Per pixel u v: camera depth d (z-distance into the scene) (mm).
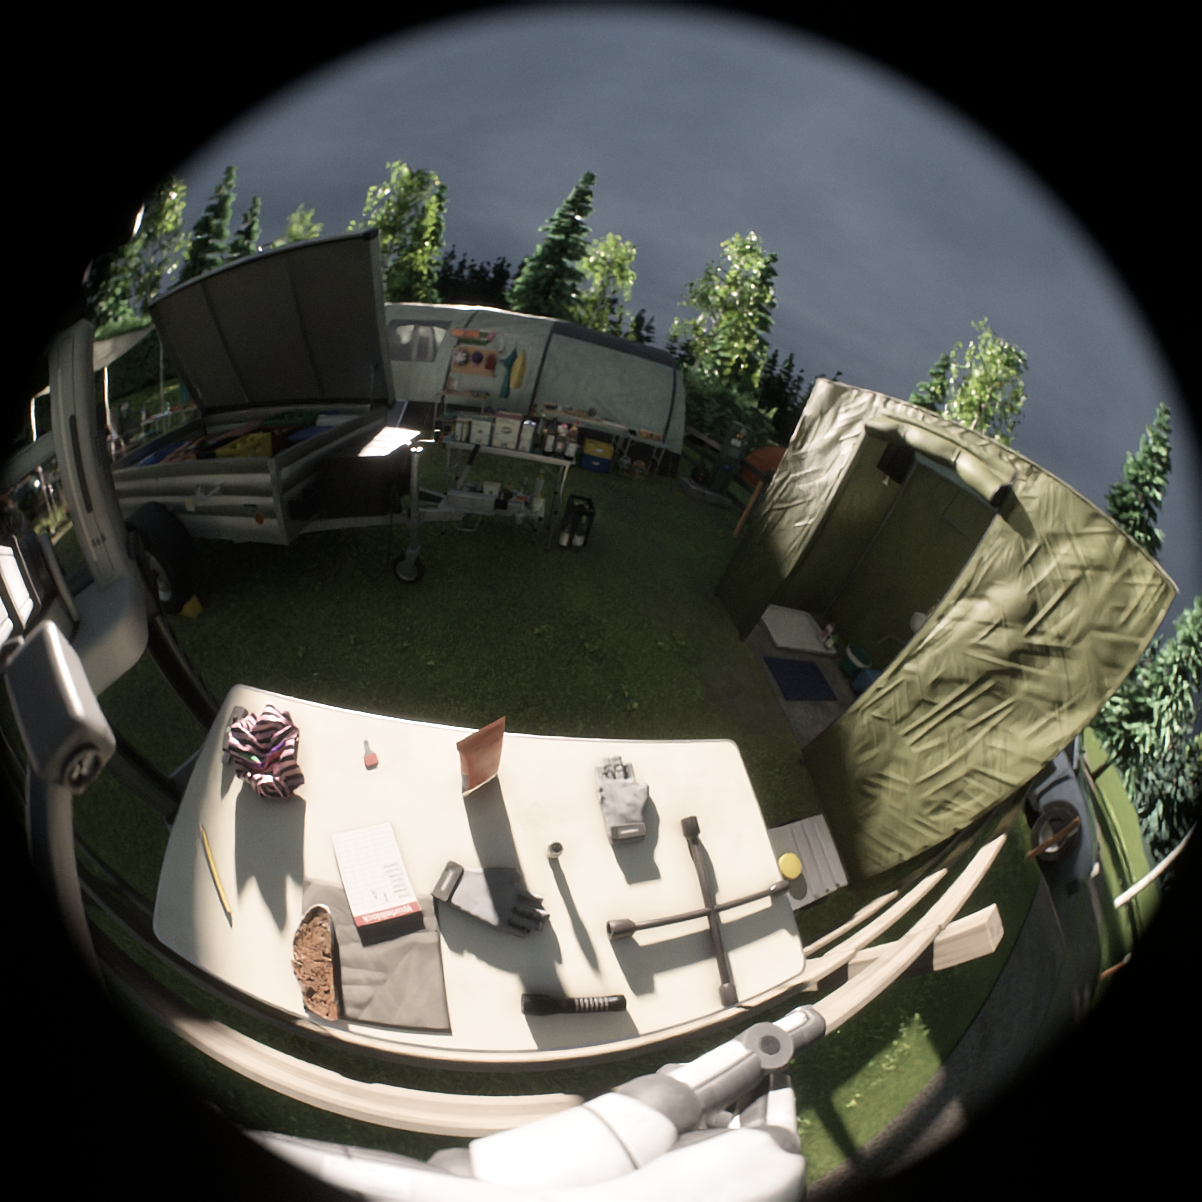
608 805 556
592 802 572
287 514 1114
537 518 2481
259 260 540
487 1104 129
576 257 10150
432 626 1706
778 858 997
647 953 380
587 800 572
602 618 2165
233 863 246
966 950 221
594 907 427
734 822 600
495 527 2633
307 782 413
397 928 311
